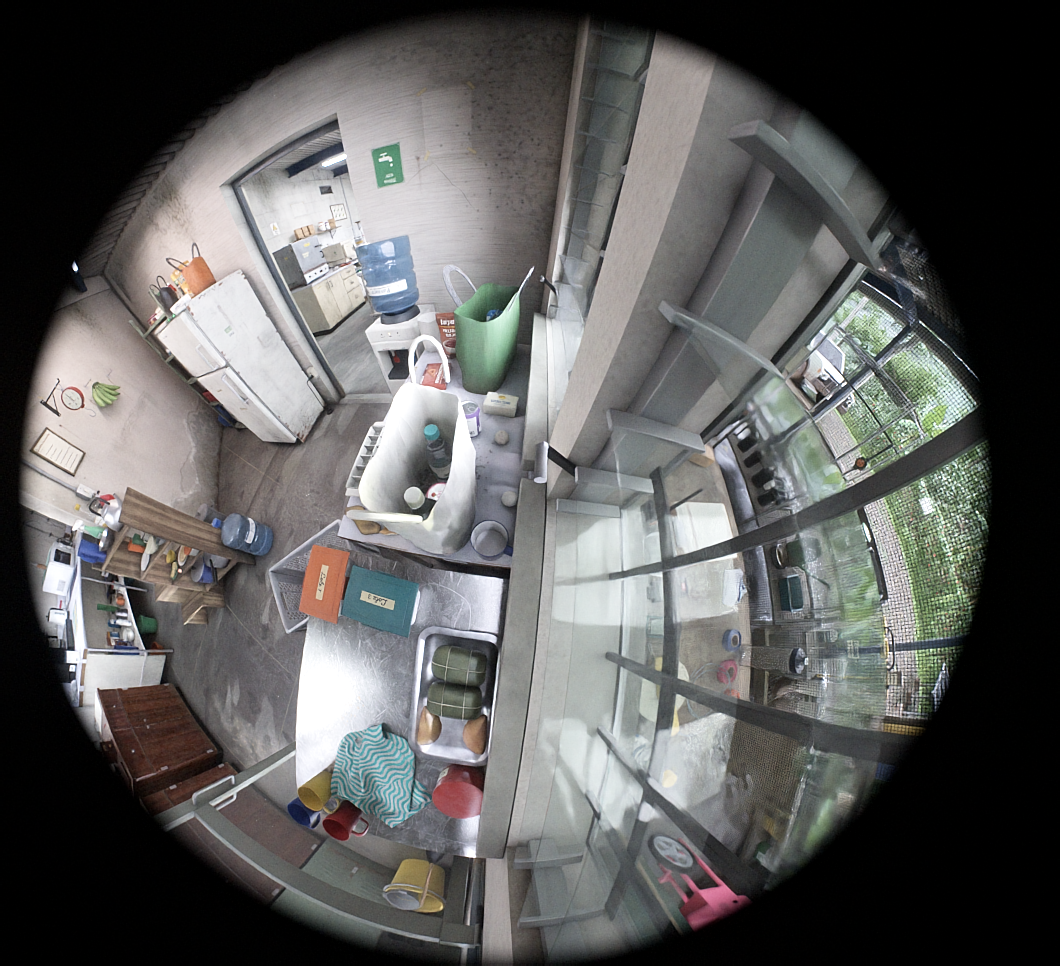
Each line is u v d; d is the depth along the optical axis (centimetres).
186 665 65.4
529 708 25.6
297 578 108.4
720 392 15.2
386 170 42.3
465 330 57.0
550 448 26.6
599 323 18.2
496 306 78.9
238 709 66.3
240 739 53.8
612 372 16.7
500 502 62.2
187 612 73.5
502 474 66.1
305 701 34.8
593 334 20.1
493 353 64.5
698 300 8.9
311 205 150.2
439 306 114.9
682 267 8.1
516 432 73.1
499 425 74.2
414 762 31.3
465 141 34.9
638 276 10.2
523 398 80.5
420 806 24.8
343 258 239.9
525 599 33.5
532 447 46.2
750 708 6.8
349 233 254.4
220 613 97.8
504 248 82.5
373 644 45.4
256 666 87.5
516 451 69.8
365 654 44.0
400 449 49.0
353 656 43.2
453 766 31.4
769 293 5.9
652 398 15.7
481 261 89.5
